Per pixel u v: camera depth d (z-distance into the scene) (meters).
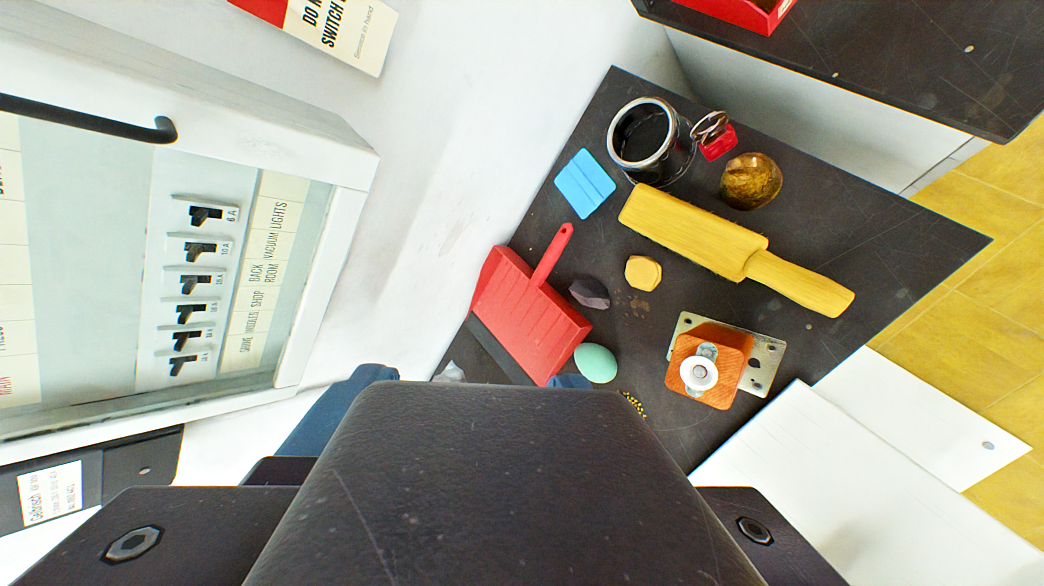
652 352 0.556
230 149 0.262
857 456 0.398
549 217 0.663
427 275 0.654
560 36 0.503
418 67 0.407
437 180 0.528
